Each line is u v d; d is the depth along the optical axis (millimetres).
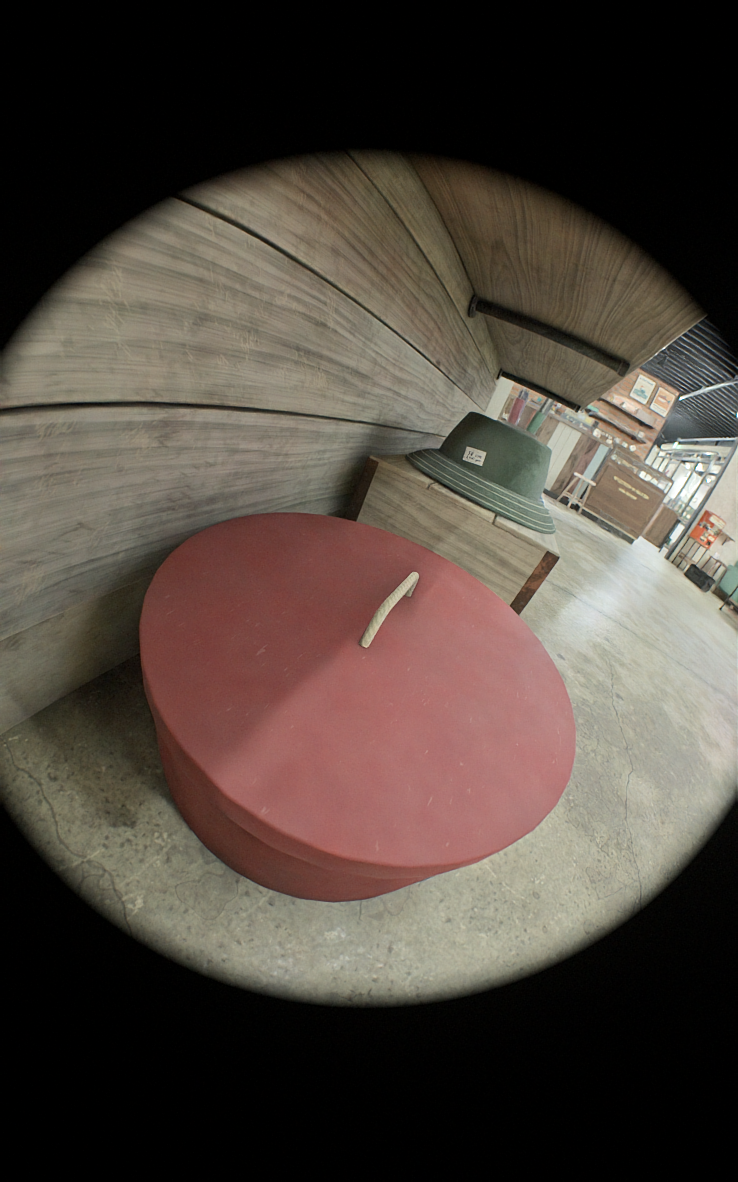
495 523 459
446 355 629
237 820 139
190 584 231
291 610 249
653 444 4650
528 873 282
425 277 397
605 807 381
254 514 354
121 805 221
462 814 159
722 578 4061
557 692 281
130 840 202
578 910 248
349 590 299
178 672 171
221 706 165
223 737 152
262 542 313
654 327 328
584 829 344
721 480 3934
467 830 152
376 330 381
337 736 176
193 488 283
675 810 400
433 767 179
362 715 194
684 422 5925
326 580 299
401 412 593
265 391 292
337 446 466
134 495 232
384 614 240
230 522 323
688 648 1164
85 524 205
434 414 765
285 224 193
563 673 641
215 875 209
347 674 217
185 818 225
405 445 710
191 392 227
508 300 516
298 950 180
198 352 211
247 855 177
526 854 301
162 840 214
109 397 174
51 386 138
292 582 279
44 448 153
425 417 721
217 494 314
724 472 3870
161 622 194
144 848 203
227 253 176
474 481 496
